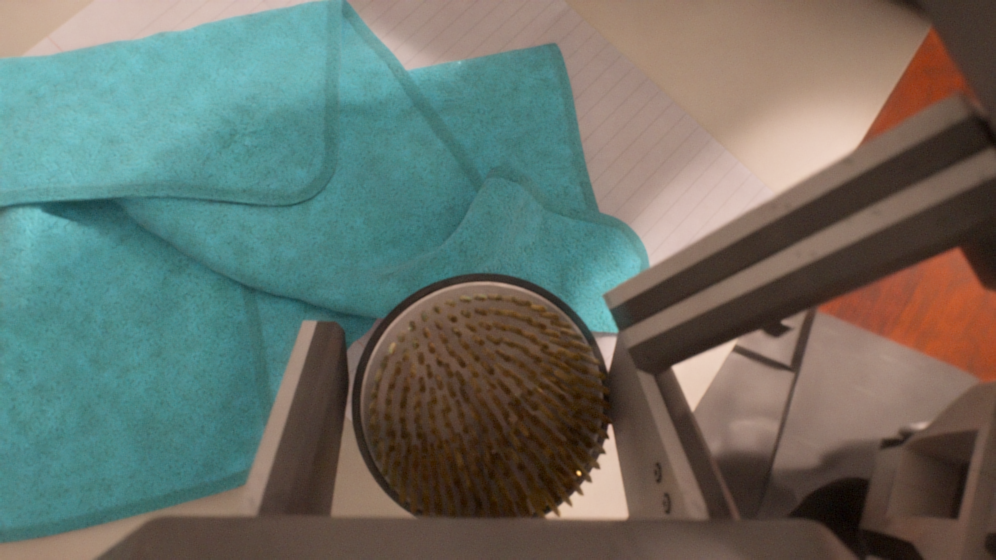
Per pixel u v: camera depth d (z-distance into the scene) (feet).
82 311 0.723
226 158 0.730
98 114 0.719
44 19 0.791
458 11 0.841
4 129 0.704
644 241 0.808
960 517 1.905
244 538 0.285
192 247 0.714
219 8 0.812
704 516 0.350
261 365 0.701
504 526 0.296
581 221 0.791
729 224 0.333
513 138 0.786
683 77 0.857
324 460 0.414
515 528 0.296
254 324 0.726
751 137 0.850
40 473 0.694
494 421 0.483
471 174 0.760
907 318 3.846
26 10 0.791
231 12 0.812
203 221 0.709
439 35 0.832
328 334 0.470
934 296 3.887
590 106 0.834
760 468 2.968
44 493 0.691
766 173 0.843
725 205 0.827
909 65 4.157
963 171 0.261
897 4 0.908
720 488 0.366
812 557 0.293
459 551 0.286
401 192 0.751
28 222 0.699
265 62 0.772
